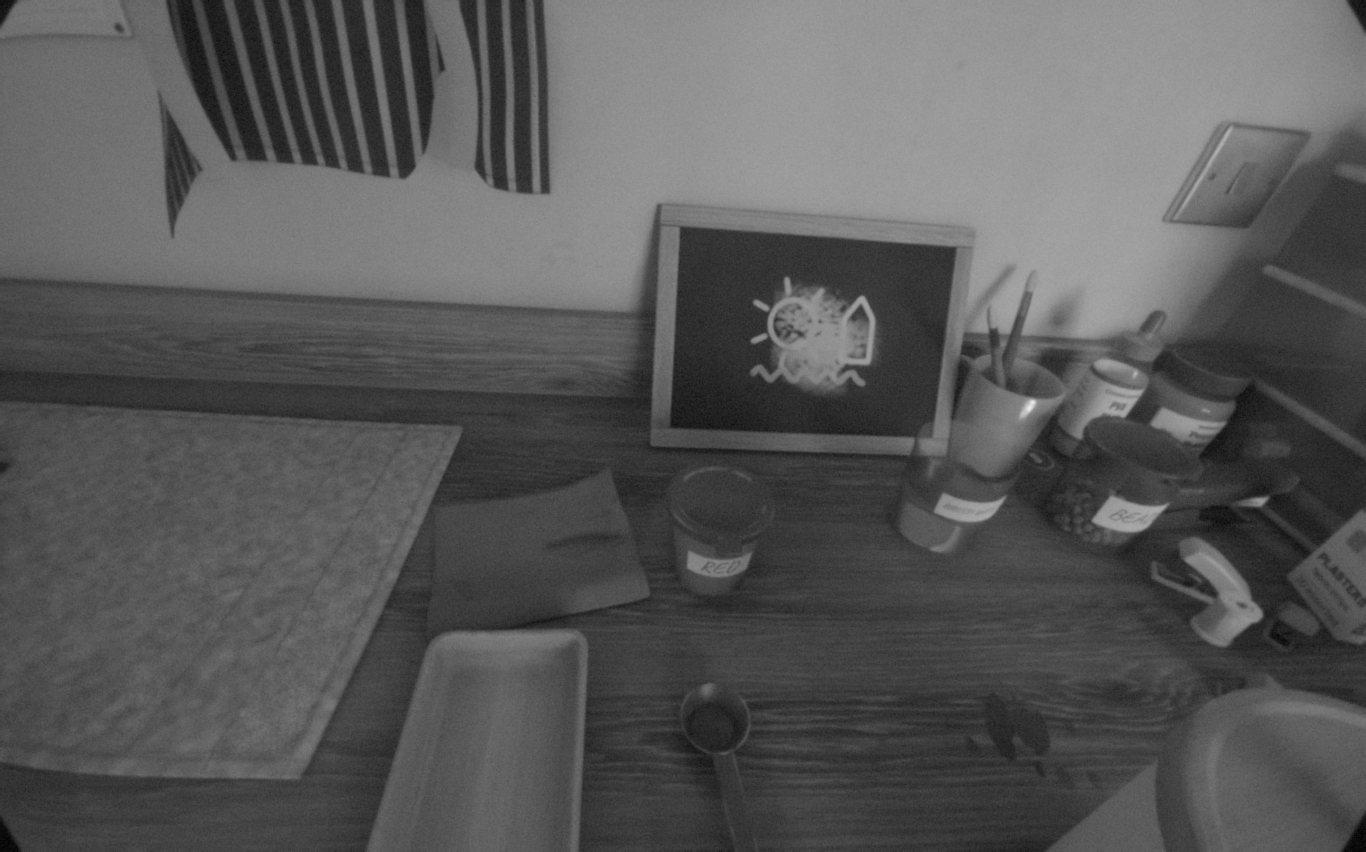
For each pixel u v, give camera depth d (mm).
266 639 345
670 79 443
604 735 321
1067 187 510
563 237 515
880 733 336
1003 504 513
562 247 521
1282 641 410
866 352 534
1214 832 158
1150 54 449
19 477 433
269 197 481
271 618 357
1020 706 357
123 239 497
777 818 295
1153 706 365
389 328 540
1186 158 500
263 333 537
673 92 449
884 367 538
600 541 430
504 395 584
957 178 500
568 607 378
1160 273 567
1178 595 443
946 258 525
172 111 299
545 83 423
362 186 479
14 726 293
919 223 523
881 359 536
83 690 312
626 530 437
